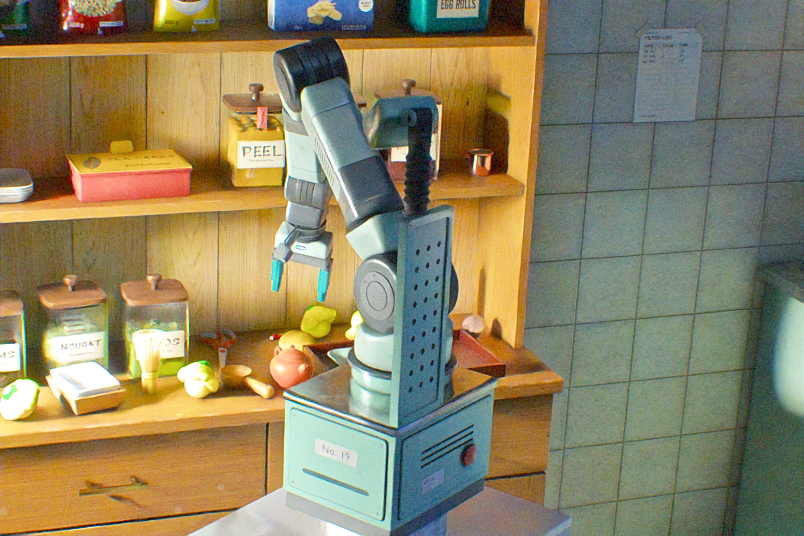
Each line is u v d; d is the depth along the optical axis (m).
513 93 3.091
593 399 3.548
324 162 2.370
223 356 3.034
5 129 2.900
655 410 3.617
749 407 3.711
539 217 3.357
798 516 3.534
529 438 3.059
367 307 2.308
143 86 2.966
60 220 2.989
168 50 2.743
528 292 3.404
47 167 2.949
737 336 3.635
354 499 2.264
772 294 3.581
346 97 2.372
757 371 3.659
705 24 3.354
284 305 3.205
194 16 2.843
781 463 3.587
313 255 2.756
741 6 3.371
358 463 2.244
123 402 2.822
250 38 2.810
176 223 3.071
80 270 3.033
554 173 3.337
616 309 3.496
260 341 3.141
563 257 3.407
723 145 3.462
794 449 3.534
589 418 3.560
